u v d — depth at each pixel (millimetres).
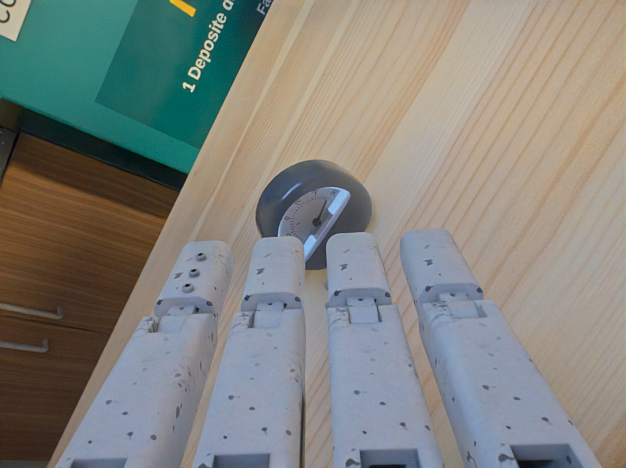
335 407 74
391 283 263
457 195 247
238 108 497
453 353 83
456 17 287
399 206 276
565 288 192
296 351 87
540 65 232
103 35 559
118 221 991
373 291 105
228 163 475
